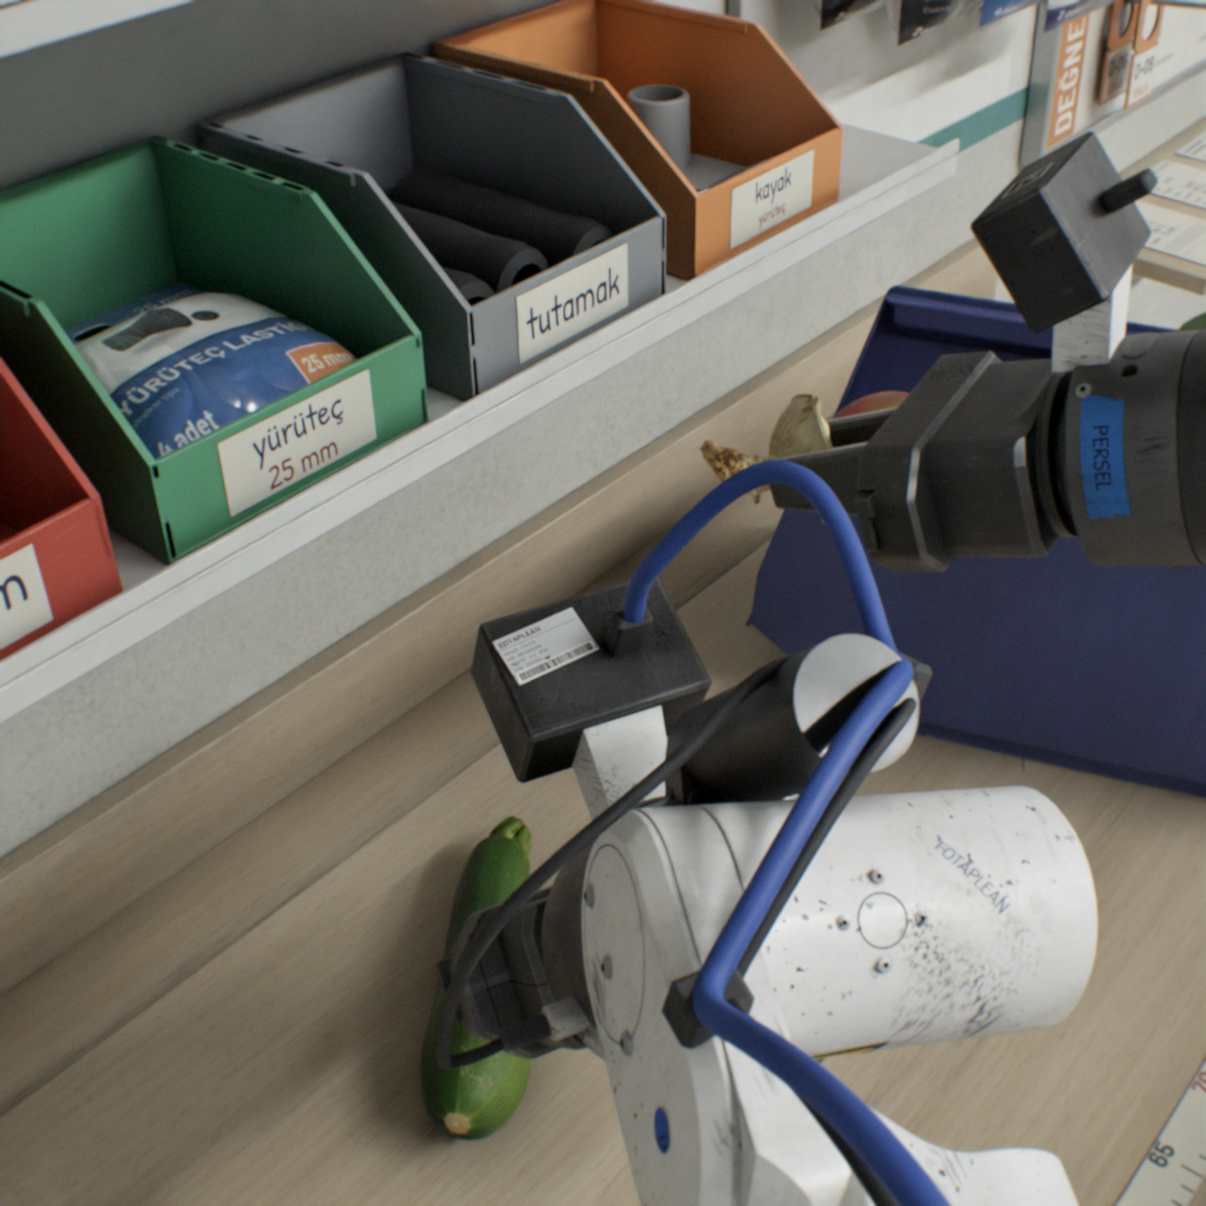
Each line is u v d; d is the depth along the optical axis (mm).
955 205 1294
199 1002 752
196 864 830
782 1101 307
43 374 522
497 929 367
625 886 355
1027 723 872
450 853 836
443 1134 689
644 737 488
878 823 369
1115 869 817
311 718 863
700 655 975
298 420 541
